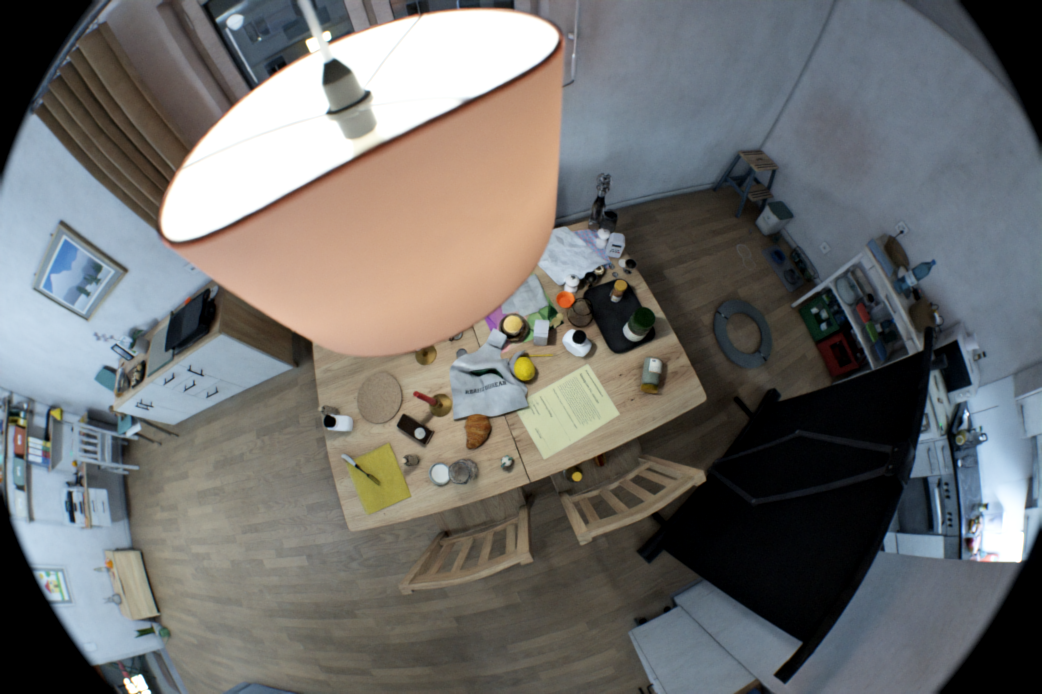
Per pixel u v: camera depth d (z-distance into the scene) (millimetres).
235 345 1243
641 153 1773
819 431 920
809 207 1768
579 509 1496
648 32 955
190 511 1370
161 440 1591
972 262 507
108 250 588
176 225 153
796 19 761
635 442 1201
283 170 333
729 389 1697
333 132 370
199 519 1356
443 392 1025
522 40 249
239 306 1310
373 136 255
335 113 206
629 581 1313
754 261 2055
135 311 961
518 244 264
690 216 2226
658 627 1042
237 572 1231
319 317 206
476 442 928
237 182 258
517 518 1003
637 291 1144
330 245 143
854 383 877
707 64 1155
